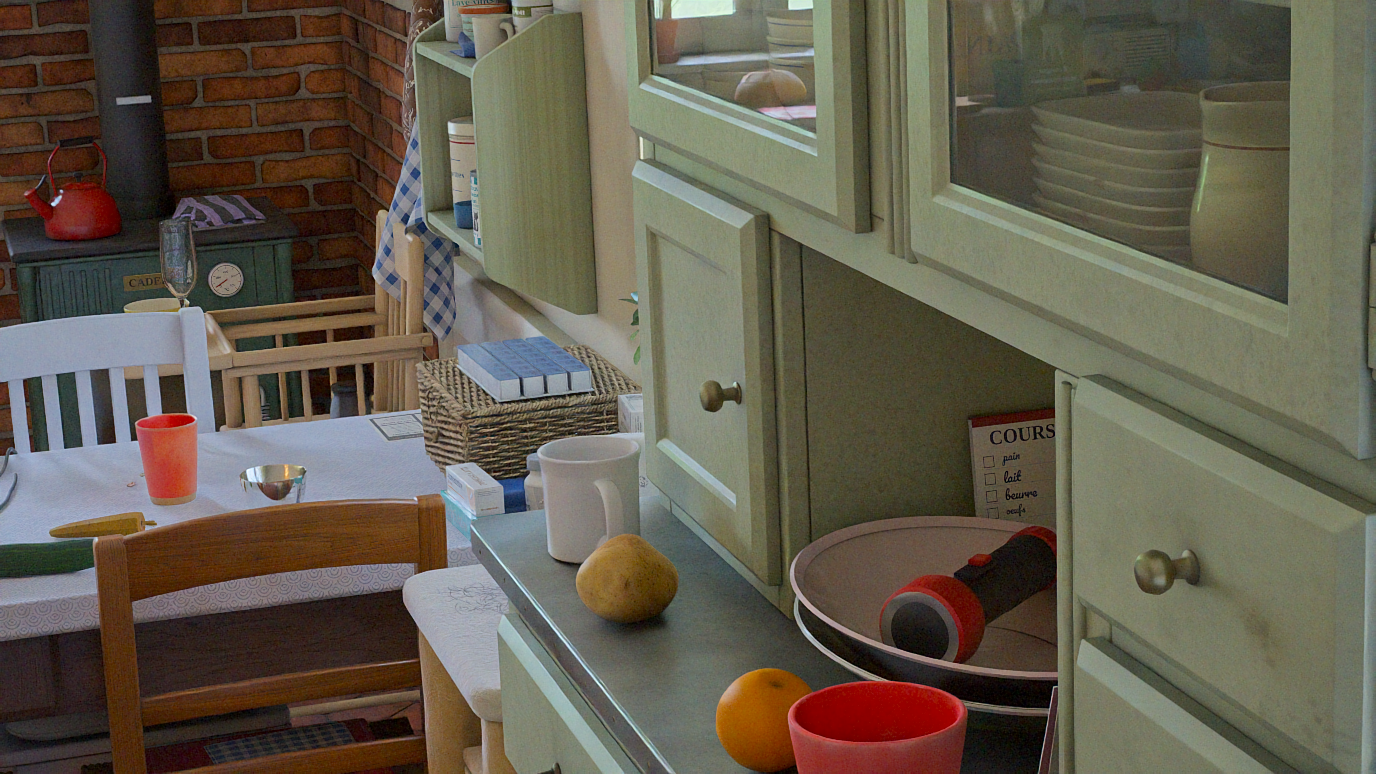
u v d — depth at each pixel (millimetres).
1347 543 1180
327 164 5747
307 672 3020
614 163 3644
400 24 4985
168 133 5638
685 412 2234
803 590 1889
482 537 2324
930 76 1596
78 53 5546
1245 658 1280
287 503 3125
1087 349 1470
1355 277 1156
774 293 2007
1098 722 1457
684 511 2258
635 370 3655
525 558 2255
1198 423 1340
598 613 2057
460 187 4072
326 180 5763
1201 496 1307
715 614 2085
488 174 3736
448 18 4062
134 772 2993
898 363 2038
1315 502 1208
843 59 1756
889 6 1691
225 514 2919
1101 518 1424
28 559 3067
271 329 4543
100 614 2926
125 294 5166
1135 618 1396
